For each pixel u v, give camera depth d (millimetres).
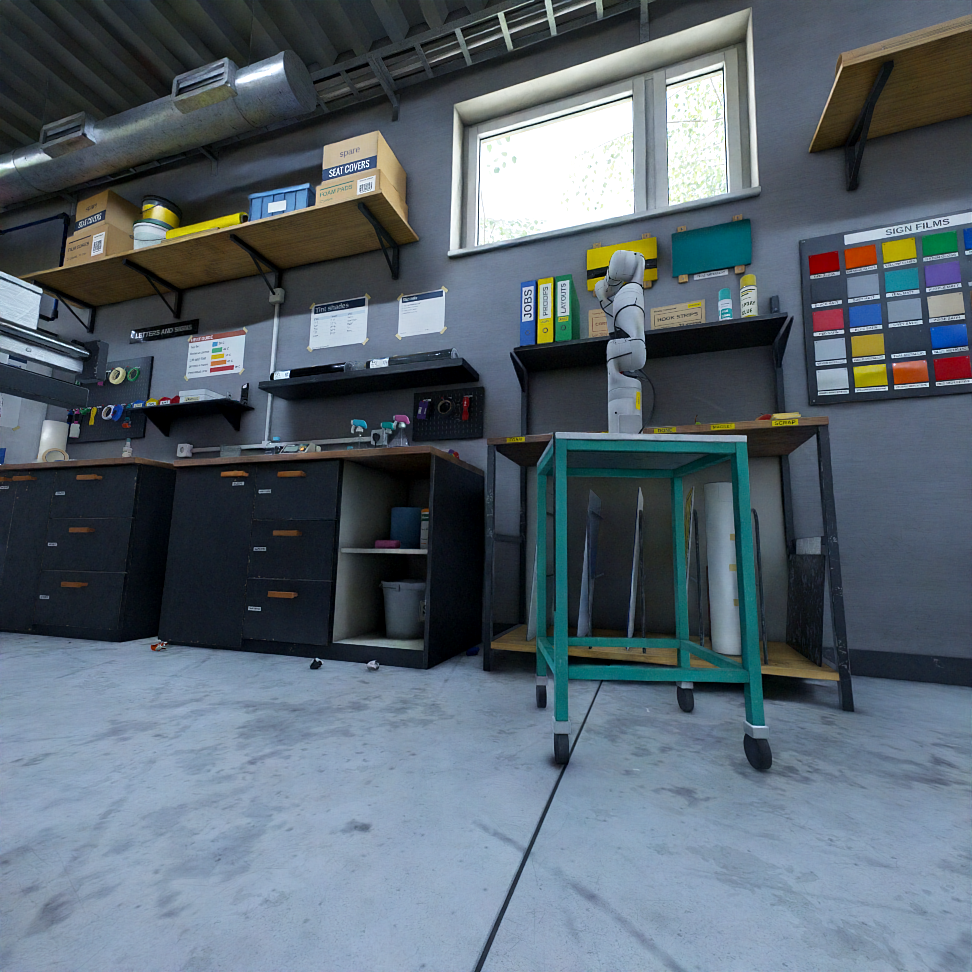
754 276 2113
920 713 1485
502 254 2714
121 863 721
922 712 1496
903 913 652
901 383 2009
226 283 3392
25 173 3269
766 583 2049
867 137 2171
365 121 3174
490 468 1960
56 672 1787
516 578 2434
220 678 1710
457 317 2753
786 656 1716
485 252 2751
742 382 2217
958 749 1215
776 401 2130
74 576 2471
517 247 2689
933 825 866
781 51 2368
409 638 2098
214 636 2192
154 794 915
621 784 973
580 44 2732
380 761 1056
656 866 725
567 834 799
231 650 2173
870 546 1979
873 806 922
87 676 1732
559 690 1069
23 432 3694
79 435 3647
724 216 2346
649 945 583
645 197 2634
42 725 1265
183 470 2395
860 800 942
